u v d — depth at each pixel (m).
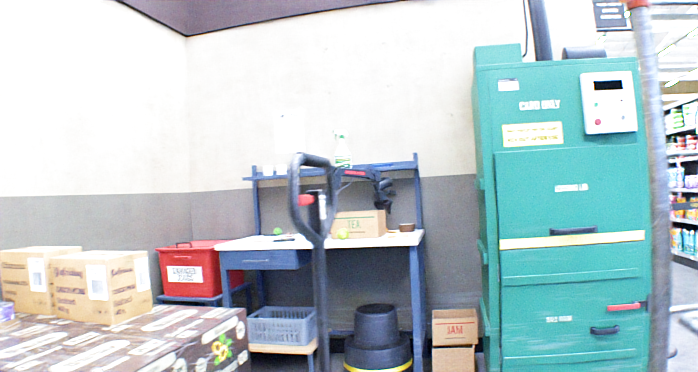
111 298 1.430
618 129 2.019
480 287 2.894
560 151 2.109
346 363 2.634
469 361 2.436
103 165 2.454
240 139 3.270
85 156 2.312
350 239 2.587
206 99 3.336
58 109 2.120
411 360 2.650
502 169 2.174
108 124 2.507
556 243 2.110
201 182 3.344
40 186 1.988
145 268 1.625
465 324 2.505
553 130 2.144
